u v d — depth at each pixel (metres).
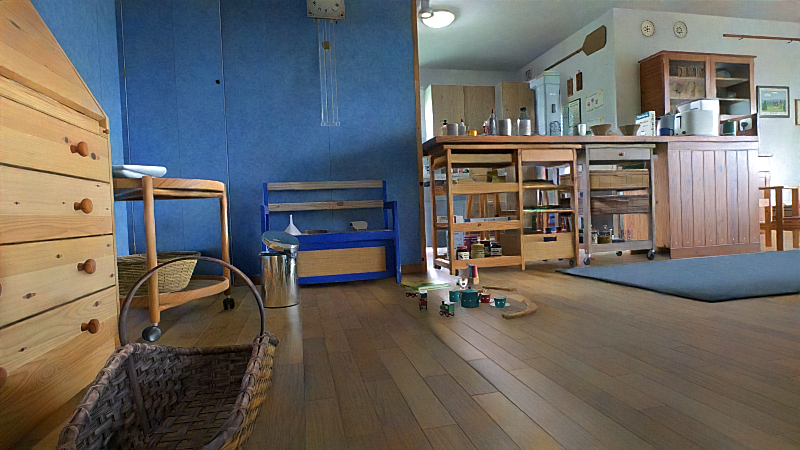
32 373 0.850
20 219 0.835
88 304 1.084
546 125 2.985
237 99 2.558
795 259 2.690
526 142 2.710
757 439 0.720
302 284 2.544
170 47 2.471
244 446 0.719
